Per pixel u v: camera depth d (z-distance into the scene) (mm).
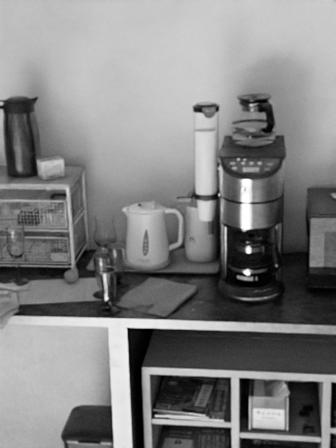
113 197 3113
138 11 2881
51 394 3425
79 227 3093
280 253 2698
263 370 2692
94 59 2954
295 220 3052
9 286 2798
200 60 2908
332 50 2842
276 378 2684
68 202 2860
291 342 2871
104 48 2937
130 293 2715
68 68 2976
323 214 2662
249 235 2698
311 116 2922
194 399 2865
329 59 2853
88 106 3012
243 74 2904
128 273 2924
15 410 3471
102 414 3123
